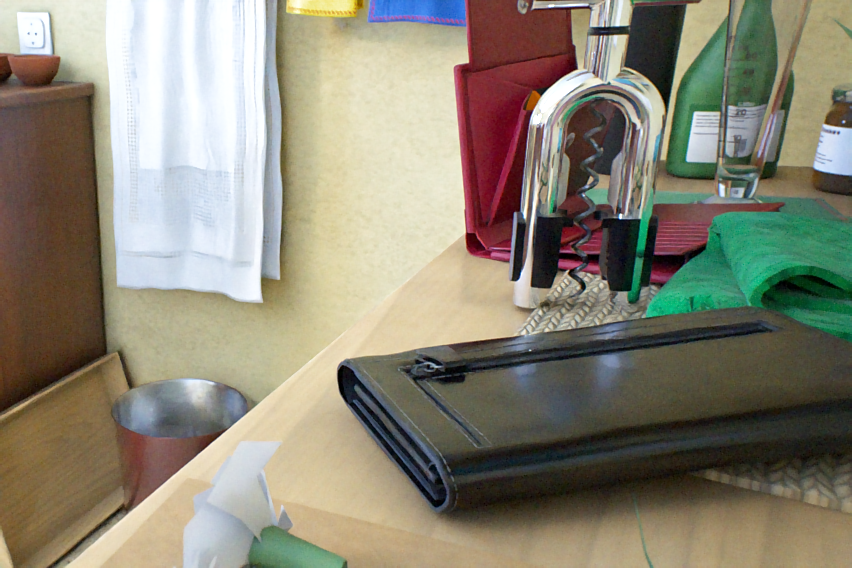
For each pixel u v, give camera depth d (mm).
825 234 479
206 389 1838
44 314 1797
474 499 296
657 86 817
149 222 1724
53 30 1846
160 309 1902
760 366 351
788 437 318
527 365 357
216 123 1617
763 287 419
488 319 485
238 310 1804
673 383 340
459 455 298
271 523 248
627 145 462
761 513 310
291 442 355
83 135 1828
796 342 370
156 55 1621
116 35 1654
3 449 1708
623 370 351
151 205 1768
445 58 1476
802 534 299
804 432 319
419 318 488
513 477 297
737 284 472
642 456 307
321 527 297
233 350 1837
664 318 399
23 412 1763
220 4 1553
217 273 1700
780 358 357
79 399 1897
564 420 316
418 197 1558
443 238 1556
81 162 1834
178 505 310
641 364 355
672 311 451
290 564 239
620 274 474
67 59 1848
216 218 1741
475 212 598
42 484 1774
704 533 298
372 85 1547
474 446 302
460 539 293
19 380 1759
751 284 424
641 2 442
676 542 293
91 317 1935
